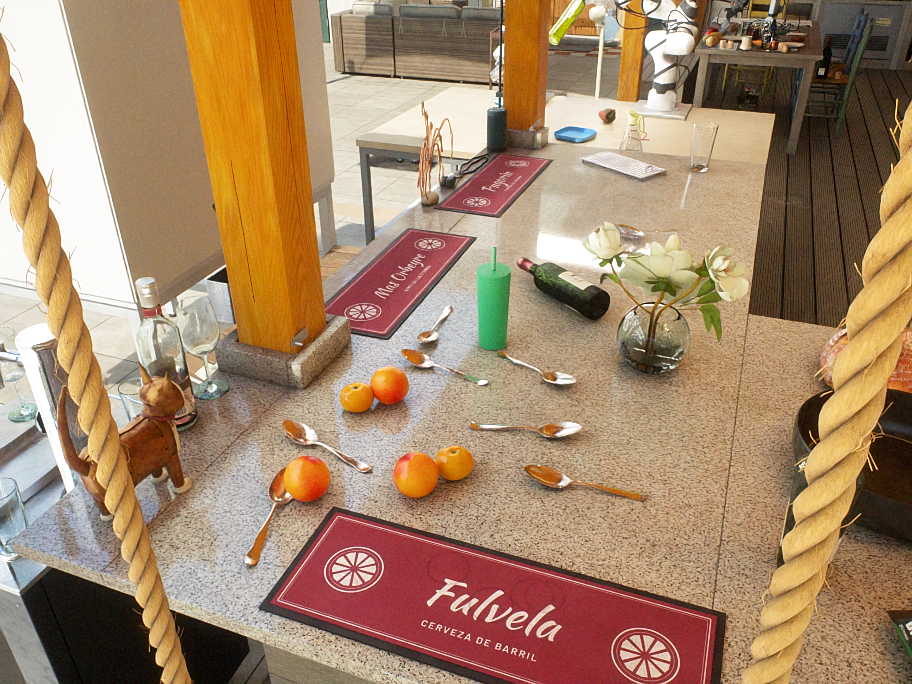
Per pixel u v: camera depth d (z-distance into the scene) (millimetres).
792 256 4315
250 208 1416
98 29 1859
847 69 6535
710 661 993
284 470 1300
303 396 1529
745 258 2082
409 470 1234
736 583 1110
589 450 1375
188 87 2193
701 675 976
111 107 1939
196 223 2329
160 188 2156
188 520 1229
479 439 1405
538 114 2970
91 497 1278
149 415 1220
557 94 7758
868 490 1149
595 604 1074
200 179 2311
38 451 1561
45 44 1818
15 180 480
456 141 3664
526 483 1300
